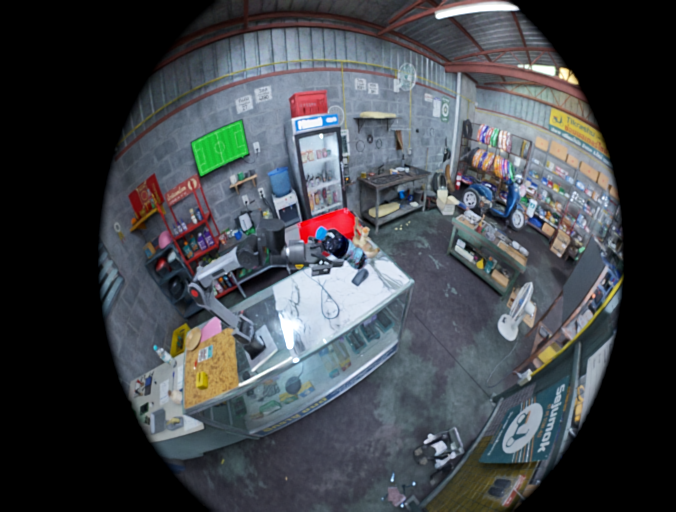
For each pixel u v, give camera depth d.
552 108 1.699
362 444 0.989
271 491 0.620
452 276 2.207
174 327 1.375
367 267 1.045
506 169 3.109
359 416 1.159
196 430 0.423
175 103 0.802
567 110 1.306
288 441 0.971
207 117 1.163
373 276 0.989
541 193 2.657
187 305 1.822
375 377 1.401
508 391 0.866
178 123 0.935
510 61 1.589
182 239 1.527
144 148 0.708
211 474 0.530
